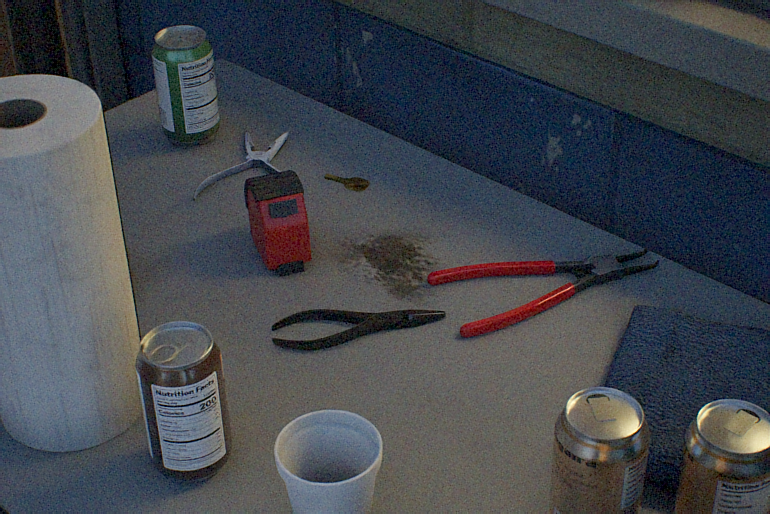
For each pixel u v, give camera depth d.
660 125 1.338
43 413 1.057
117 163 1.449
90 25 1.906
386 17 1.548
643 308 1.186
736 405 0.936
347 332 1.185
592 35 1.305
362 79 1.624
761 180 1.281
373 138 1.481
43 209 0.949
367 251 1.303
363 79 1.623
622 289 1.244
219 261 1.295
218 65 1.632
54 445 1.077
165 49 1.408
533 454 1.068
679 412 1.074
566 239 1.312
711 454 0.902
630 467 0.918
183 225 1.347
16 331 1.010
